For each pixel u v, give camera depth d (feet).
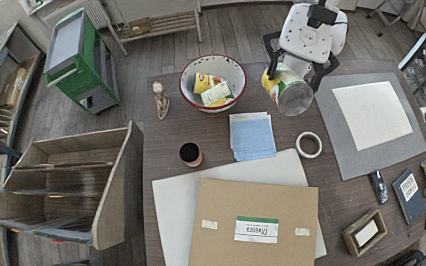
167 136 2.387
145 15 7.251
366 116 2.262
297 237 1.737
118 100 5.836
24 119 6.475
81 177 3.395
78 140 3.275
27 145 5.942
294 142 2.237
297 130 2.291
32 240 4.495
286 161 2.134
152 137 2.397
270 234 1.776
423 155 1.963
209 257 1.735
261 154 2.187
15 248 4.309
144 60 6.878
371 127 2.196
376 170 1.956
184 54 6.815
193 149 2.022
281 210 1.859
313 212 1.814
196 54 6.763
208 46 6.878
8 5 4.352
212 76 2.350
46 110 6.485
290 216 1.827
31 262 4.158
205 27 7.323
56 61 4.092
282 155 2.164
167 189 2.113
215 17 7.543
